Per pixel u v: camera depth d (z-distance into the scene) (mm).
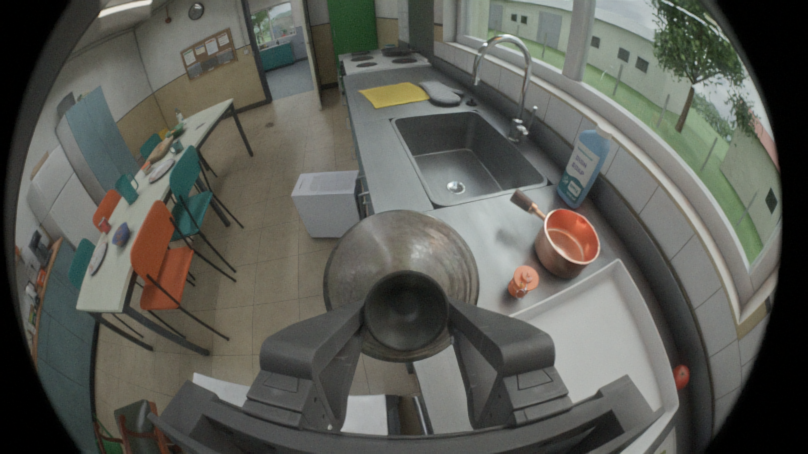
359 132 820
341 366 95
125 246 718
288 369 61
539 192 578
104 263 639
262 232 1723
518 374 57
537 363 57
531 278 368
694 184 237
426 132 952
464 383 90
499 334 71
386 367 1083
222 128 3332
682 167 268
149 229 703
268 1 4671
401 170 659
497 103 900
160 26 1794
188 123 1751
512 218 525
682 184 278
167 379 883
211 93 3209
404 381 1029
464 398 294
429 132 954
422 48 1533
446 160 998
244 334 1188
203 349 1031
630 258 410
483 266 450
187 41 2308
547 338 61
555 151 656
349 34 2821
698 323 172
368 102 1011
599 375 262
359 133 815
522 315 348
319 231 1586
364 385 1021
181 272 957
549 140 670
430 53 1430
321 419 60
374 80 1248
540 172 633
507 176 812
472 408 77
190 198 1370
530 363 57
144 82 2280
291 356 62
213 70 2911
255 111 3596
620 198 441
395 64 1465
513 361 58
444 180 912
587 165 442
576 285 357
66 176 700
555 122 631
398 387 1009
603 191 494
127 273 613
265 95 3631
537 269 432
